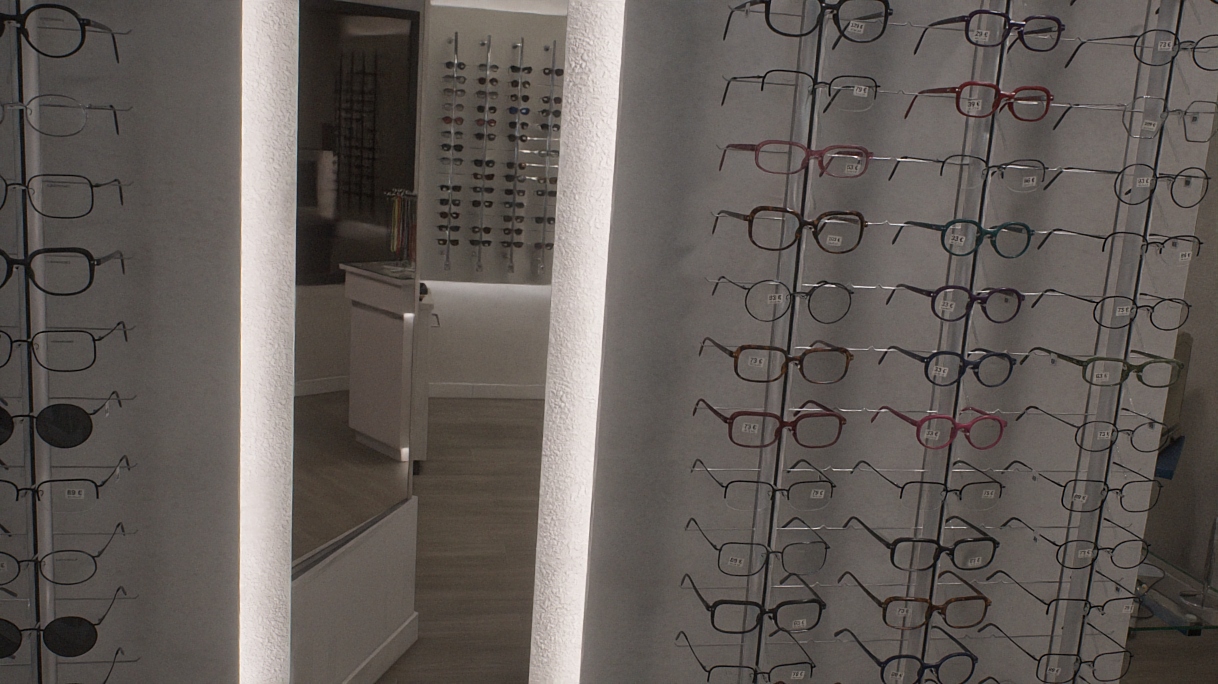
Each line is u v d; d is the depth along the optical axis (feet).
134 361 4.174
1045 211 4.760
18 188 3.478
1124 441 5.063
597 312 4.780
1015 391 4.906
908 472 4.886
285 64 4.344
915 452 4.873
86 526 4.262
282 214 4.454
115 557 4.307
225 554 4.386
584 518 4.958
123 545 4.303
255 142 4.380
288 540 4.724
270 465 4.646
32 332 3.641
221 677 4.483
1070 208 4.779
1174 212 4.878
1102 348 4.945
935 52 4.525
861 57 4.471
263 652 4.802
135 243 4.092
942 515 4.426
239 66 4.038
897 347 4.405
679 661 4.859
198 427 4.268
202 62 4.012
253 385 4.567
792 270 4.097
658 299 4.512
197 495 4.319
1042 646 5.202
